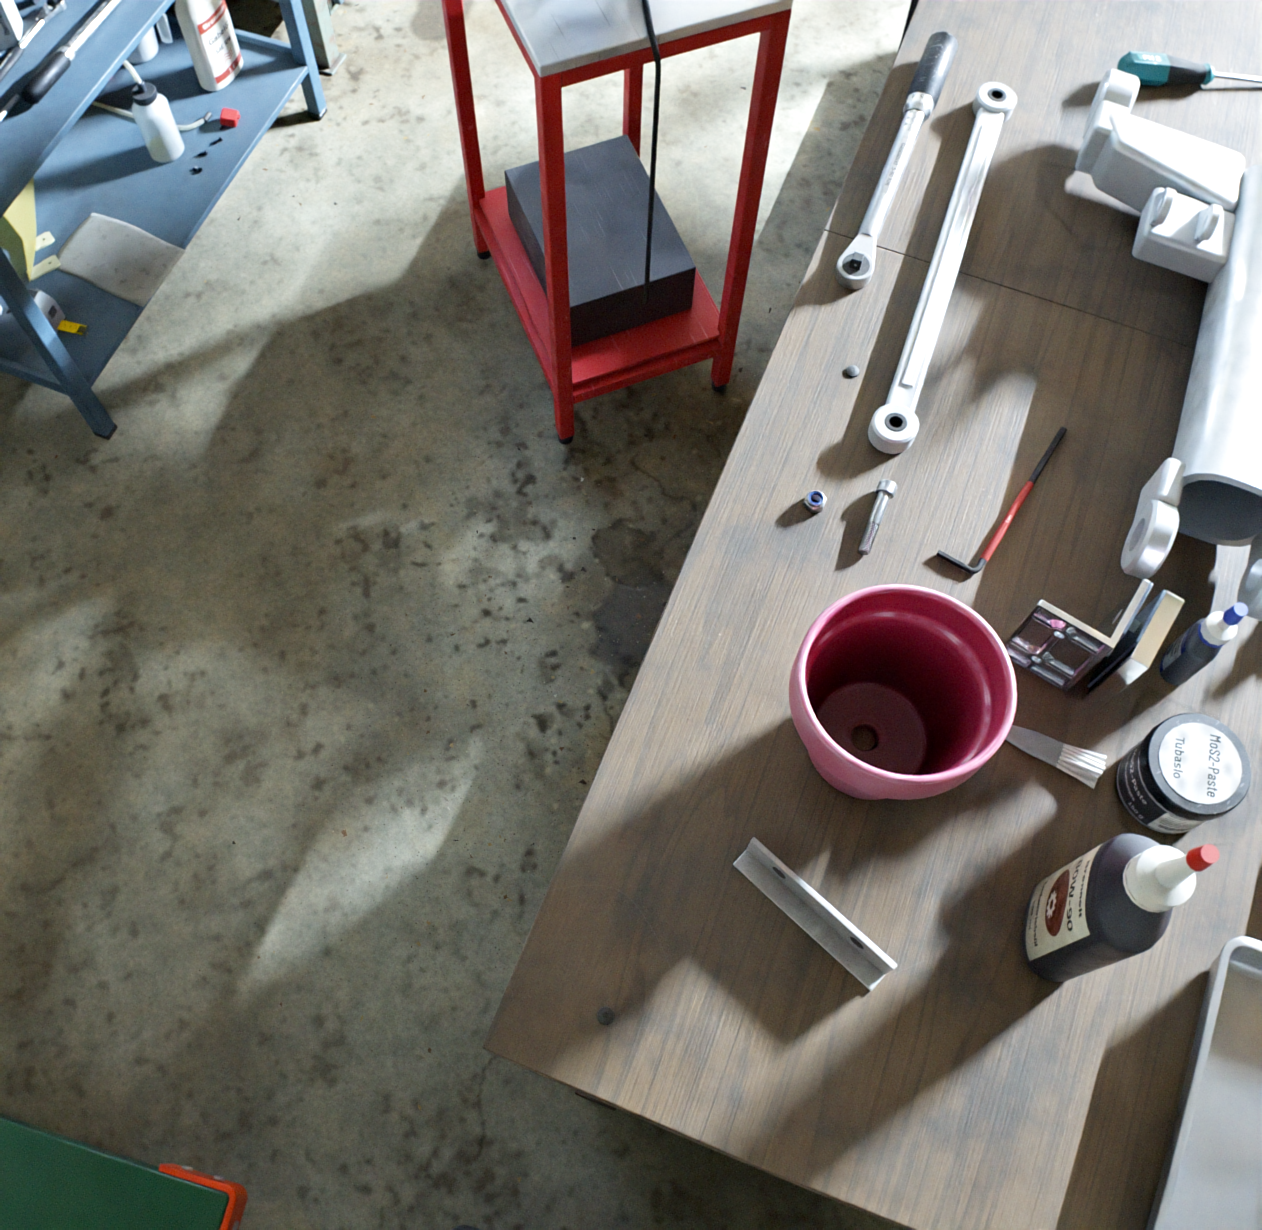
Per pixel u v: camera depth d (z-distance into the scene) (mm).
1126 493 976
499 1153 1584
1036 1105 792
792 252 2180
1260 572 909
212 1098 1607
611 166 1930
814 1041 808
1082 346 1033
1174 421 1004
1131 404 1011
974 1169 776
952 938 835
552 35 1327
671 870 852
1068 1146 782
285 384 2059
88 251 2005
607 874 851
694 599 936
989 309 1048
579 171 1925
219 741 1806
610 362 1903
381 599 1901
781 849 859
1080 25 1192
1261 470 886
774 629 927
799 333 1037
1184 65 1139
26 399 2044
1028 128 1133
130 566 1920
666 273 1847
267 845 1744
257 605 1895
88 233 2021
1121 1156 779
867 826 866
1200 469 893
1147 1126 786
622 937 833
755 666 914
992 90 1124
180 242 2015
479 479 1989
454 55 1757
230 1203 1332
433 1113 1603
